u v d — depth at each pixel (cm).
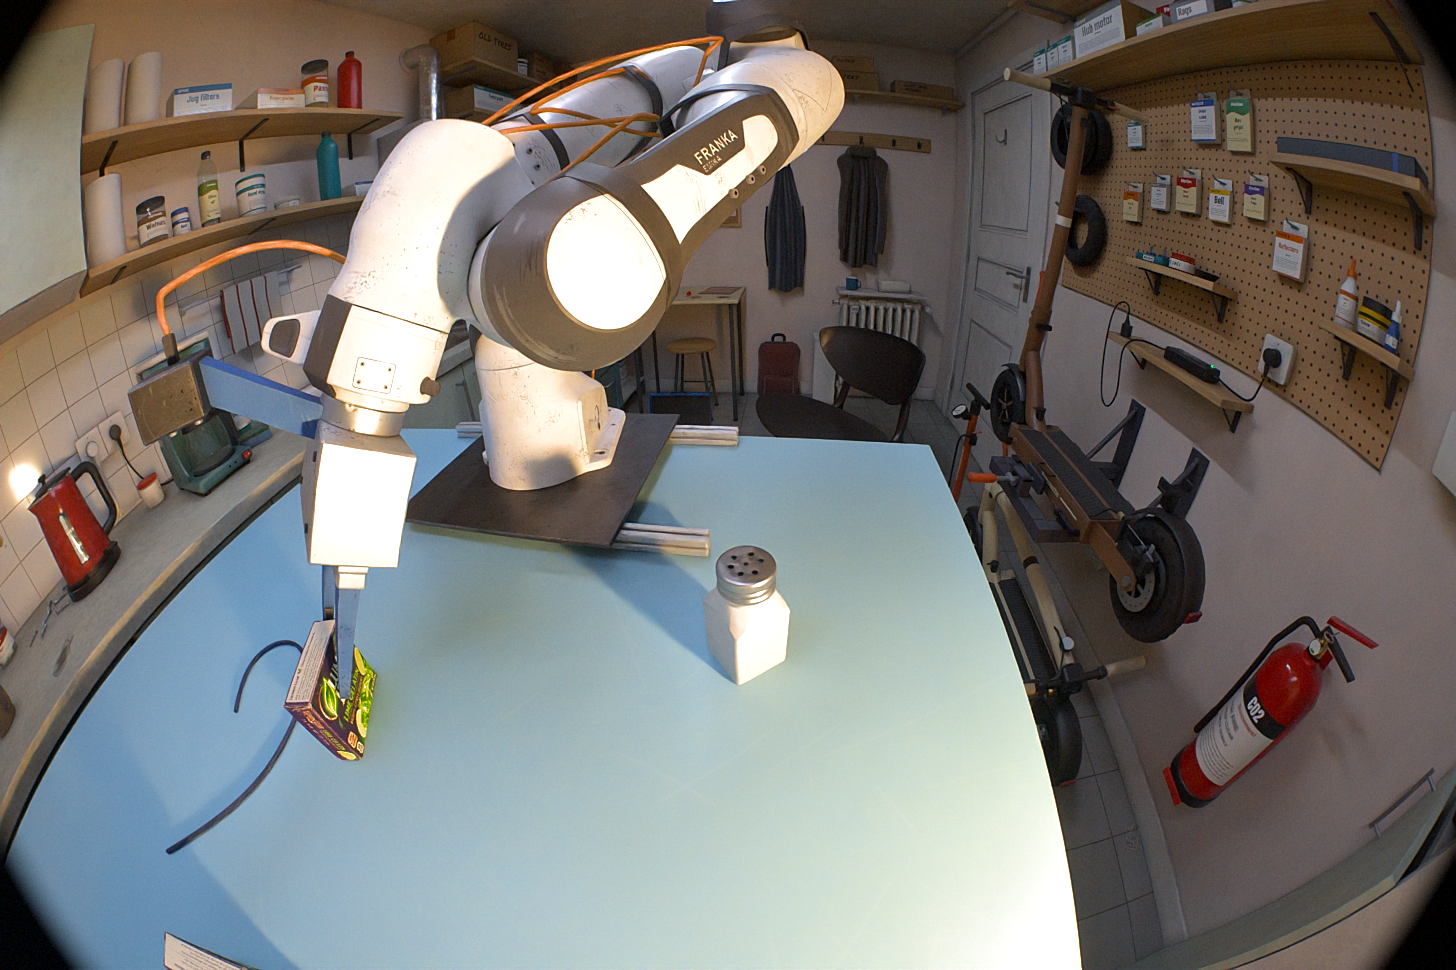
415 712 28.5
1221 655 61.0
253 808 16.9
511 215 18.3
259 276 86.5
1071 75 83.1
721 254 280.4
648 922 17.7
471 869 19.0
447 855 19.4
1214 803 47.1
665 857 21.3
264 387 17.9
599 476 53.5
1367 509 26.1
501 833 21.6
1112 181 95.9
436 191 20.0
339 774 22.3
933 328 285.9
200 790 15.5
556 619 38.1
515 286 18.8
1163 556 61.2
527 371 46.4
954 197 240.3
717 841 22.3
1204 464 74.3
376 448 21.4
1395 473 19.6
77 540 25.9
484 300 20.8
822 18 169.2
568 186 18.9
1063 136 107.9
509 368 45.7
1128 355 105.3
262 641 31.3
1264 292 49.2
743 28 32.8
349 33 85.1
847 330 217.2
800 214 257.1
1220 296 61.6
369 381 20.9
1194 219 66.2
